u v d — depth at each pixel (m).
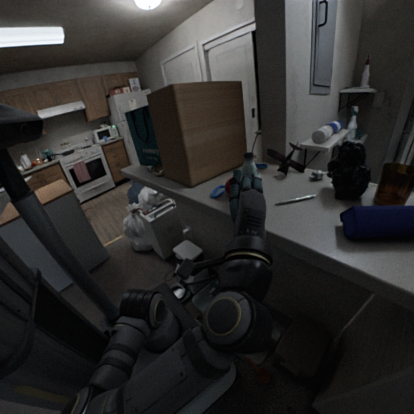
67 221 1.352
